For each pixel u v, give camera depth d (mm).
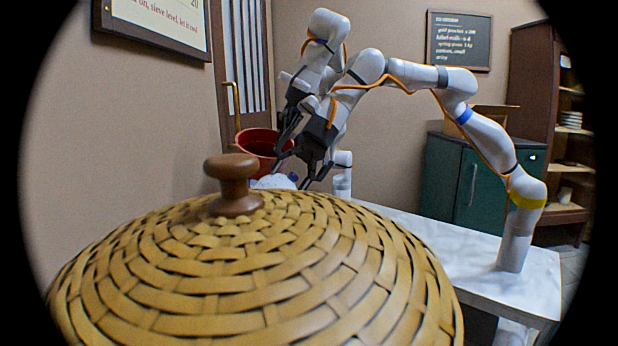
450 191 1546
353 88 540
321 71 652
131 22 377
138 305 123
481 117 713
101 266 156
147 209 474
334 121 550
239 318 118
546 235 1937
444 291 163
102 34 343
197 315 120
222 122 871
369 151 1989
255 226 174
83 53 311
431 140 1817
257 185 556
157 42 454
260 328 116
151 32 433
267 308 124
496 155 705
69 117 299
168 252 154
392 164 2010
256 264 143
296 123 740
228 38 988
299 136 559
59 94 279
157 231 177
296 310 125
